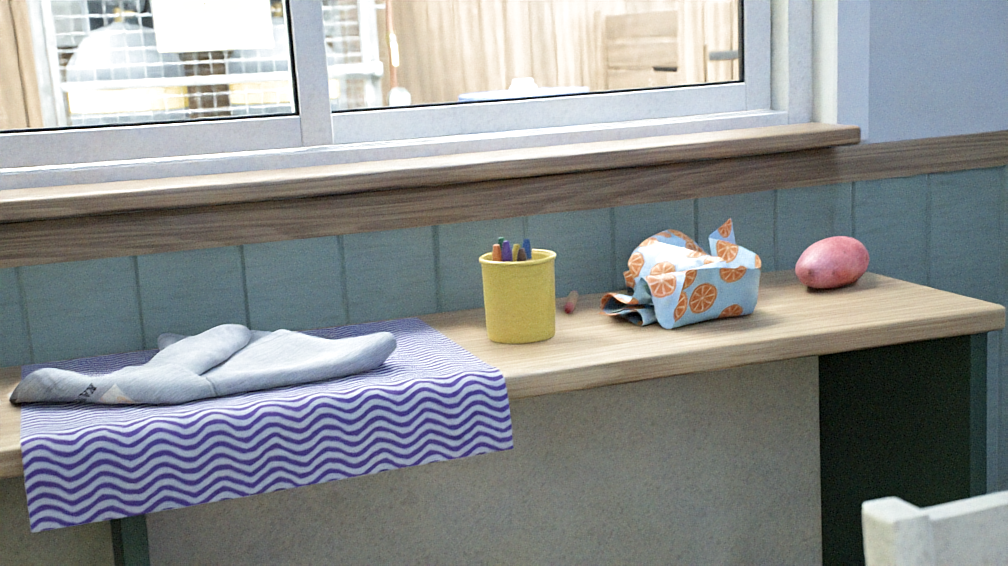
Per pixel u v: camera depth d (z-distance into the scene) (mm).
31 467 1116
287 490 1517
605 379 1287
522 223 1575
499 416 1242
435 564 1592
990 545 693
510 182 1561
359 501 1547
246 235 1468
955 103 1749
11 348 1410
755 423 1707
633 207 1618
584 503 1645
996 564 696
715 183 1648
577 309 1523
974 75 1751
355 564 1559
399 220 1522
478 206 1551
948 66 1737
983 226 1790
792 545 1755
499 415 1242
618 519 1664
